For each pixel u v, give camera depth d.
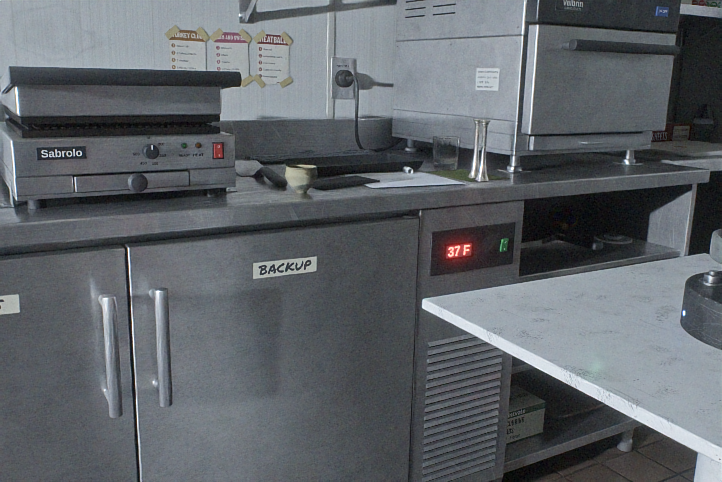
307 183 1.398
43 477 1.195
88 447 1.224
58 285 1.143
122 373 1.228
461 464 1.714
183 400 1.298
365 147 2.222
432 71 2.015
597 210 2.296
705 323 0.688
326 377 1.451
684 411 0.548
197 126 1.324
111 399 1.168
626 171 1.871
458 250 1.557
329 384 1.459
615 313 0.773
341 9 2.117
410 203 1.459
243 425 1.374
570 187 1.691
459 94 1.920
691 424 0.527
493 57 1.790
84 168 1.199
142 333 1.232
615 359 0.646
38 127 1.187
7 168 1.255
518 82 1.721
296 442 1.446
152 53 1.864
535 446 1.914
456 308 0.777
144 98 1.249
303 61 2.089
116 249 1.179
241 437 1.377
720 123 2.819
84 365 1.191
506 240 1.616
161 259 1.222
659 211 2.095
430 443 1.646
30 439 1.171
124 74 1.155
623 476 2.076
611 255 1.959
